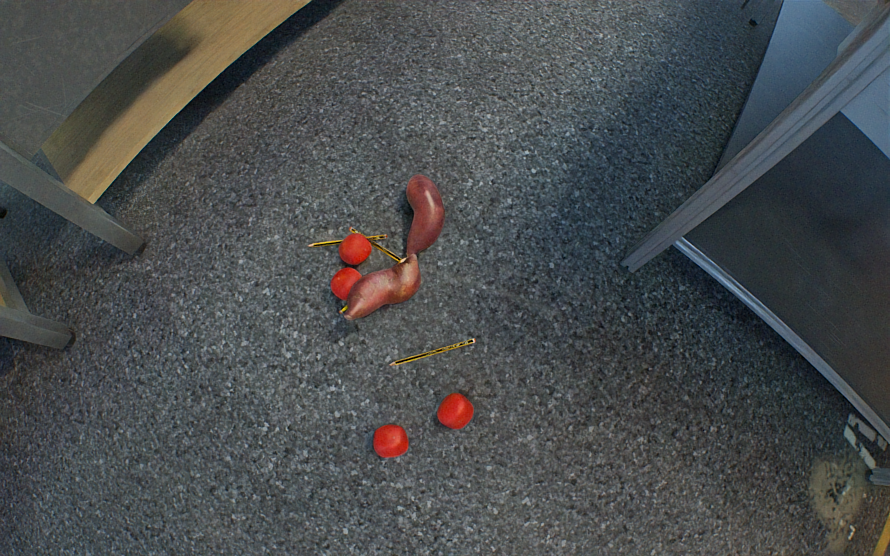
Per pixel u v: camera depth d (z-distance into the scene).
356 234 0.789
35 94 0.452
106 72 0.543
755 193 0.616
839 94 0.268
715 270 0.609
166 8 0.561
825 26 0.790
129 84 0.761
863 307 0.550
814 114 0.307
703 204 0.526
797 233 0.593
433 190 0.785
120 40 0.528
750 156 0.401
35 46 0.407
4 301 0.632
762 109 0.675
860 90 0.246
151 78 0.761
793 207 0.609
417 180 0.789
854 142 0.662
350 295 0.708
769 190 0.618
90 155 0.705
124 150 0.703
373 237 0.825
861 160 0.648
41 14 0.385
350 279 0.754
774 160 0.379
